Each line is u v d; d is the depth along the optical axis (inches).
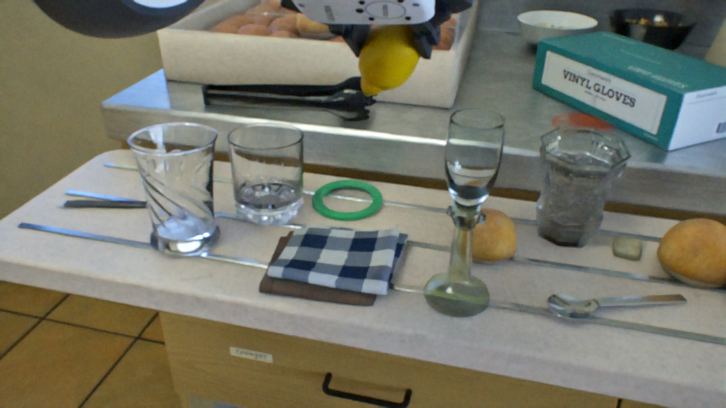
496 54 39.60
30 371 61.31
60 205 26.30
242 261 22.83
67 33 56.47
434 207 26.57
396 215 26.12
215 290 21.43
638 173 25.65
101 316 68.77
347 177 30.39
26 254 23.23
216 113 29.84
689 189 25.44
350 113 28.62
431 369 35.35
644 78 26.86
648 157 25.95
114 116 31.10
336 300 20.76
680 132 26.26
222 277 22.10
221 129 29.85
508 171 27.10
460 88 33.57
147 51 55.27
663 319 20.35
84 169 29.61
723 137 27.82
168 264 22.77
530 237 24.71
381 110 30.47
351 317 20.25
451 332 19.66
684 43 42.26
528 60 38.49
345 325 20.25
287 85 30.78
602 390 18.86
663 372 18.22
